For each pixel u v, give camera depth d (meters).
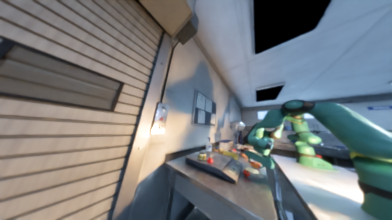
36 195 0.245
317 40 1.065
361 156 0.335
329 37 1.025
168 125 0.696
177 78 0.821
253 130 0.648
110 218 0.359
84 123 0.323
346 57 1.263
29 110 0.246
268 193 0.370
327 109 0.406
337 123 0.375
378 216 0.280
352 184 0.485
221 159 0.634
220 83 1.903
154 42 0.590
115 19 0.430
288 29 0.924
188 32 0.686
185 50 0.957
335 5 0.774
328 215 0.282
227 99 2.293
